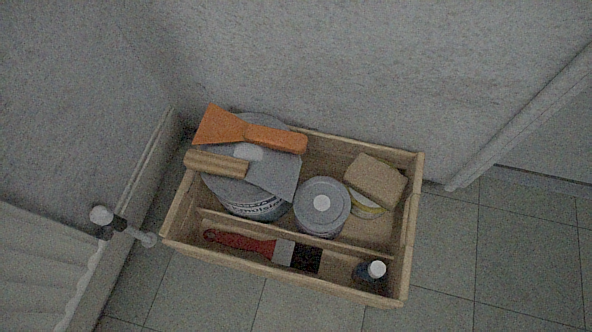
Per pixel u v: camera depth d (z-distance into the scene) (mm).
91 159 550
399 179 593
